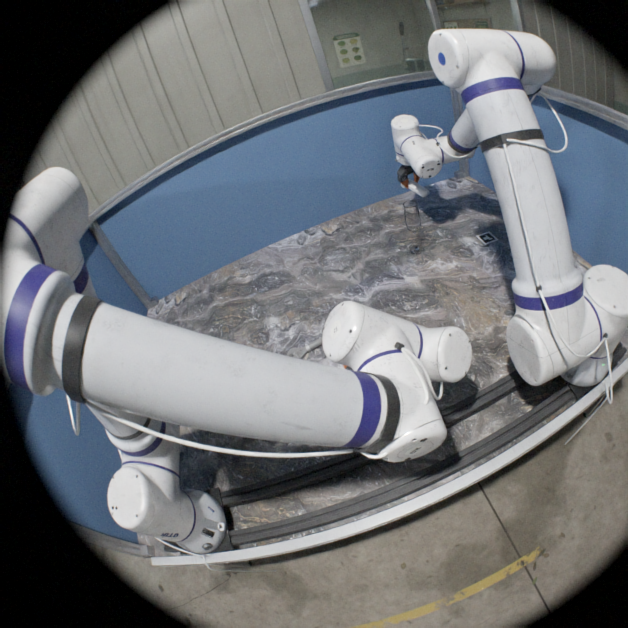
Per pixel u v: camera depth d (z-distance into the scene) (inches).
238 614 36.30
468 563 38.75
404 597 36.78
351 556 44.25
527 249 20.70
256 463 32.42
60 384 7.39
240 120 48.88
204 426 10.64
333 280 50.09
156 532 18.33
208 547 22.89
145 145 43.85
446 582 37.21
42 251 8.49
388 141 55.22
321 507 27.82
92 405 8.93
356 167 57.01
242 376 11.14
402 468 29.10
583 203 36.32
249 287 54.10
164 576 41.73
